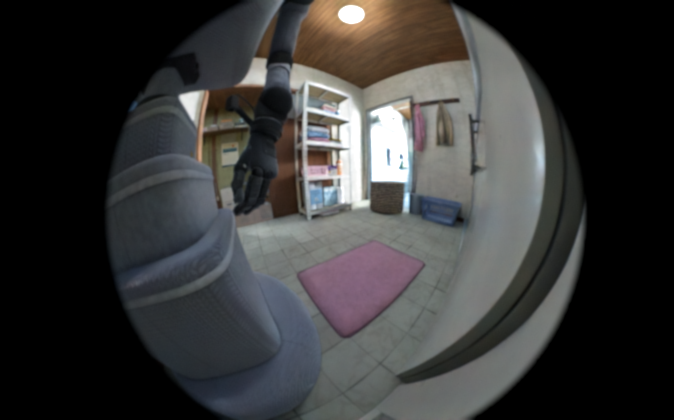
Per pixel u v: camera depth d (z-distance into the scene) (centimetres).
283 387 9.3
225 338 8.7
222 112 149.5
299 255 84.6
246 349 11.0
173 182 6.5
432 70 86.9
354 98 184.4
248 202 15.8
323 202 172.9
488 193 16.6
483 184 22.9
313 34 51.4
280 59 18.0
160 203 5.2
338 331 35.8
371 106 190.3
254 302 16.8
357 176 235.9
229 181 212.7
